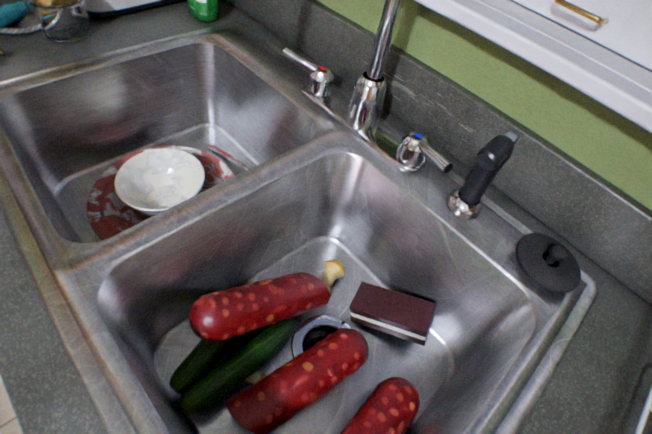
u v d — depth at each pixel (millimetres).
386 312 548
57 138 631
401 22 566
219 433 463
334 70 694
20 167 449
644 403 368
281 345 525
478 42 493
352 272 649
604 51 426
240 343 543
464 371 522
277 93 638
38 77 568
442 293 548
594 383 376
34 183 478
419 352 573
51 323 338
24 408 290
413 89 584
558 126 465
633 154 414
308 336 597
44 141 616
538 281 431
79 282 366
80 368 314
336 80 682
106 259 387
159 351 517
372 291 578
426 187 529
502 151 416
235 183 482
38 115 586
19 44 626
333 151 550
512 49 421
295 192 550
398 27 574
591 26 436
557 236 510
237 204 472
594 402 363
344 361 491
